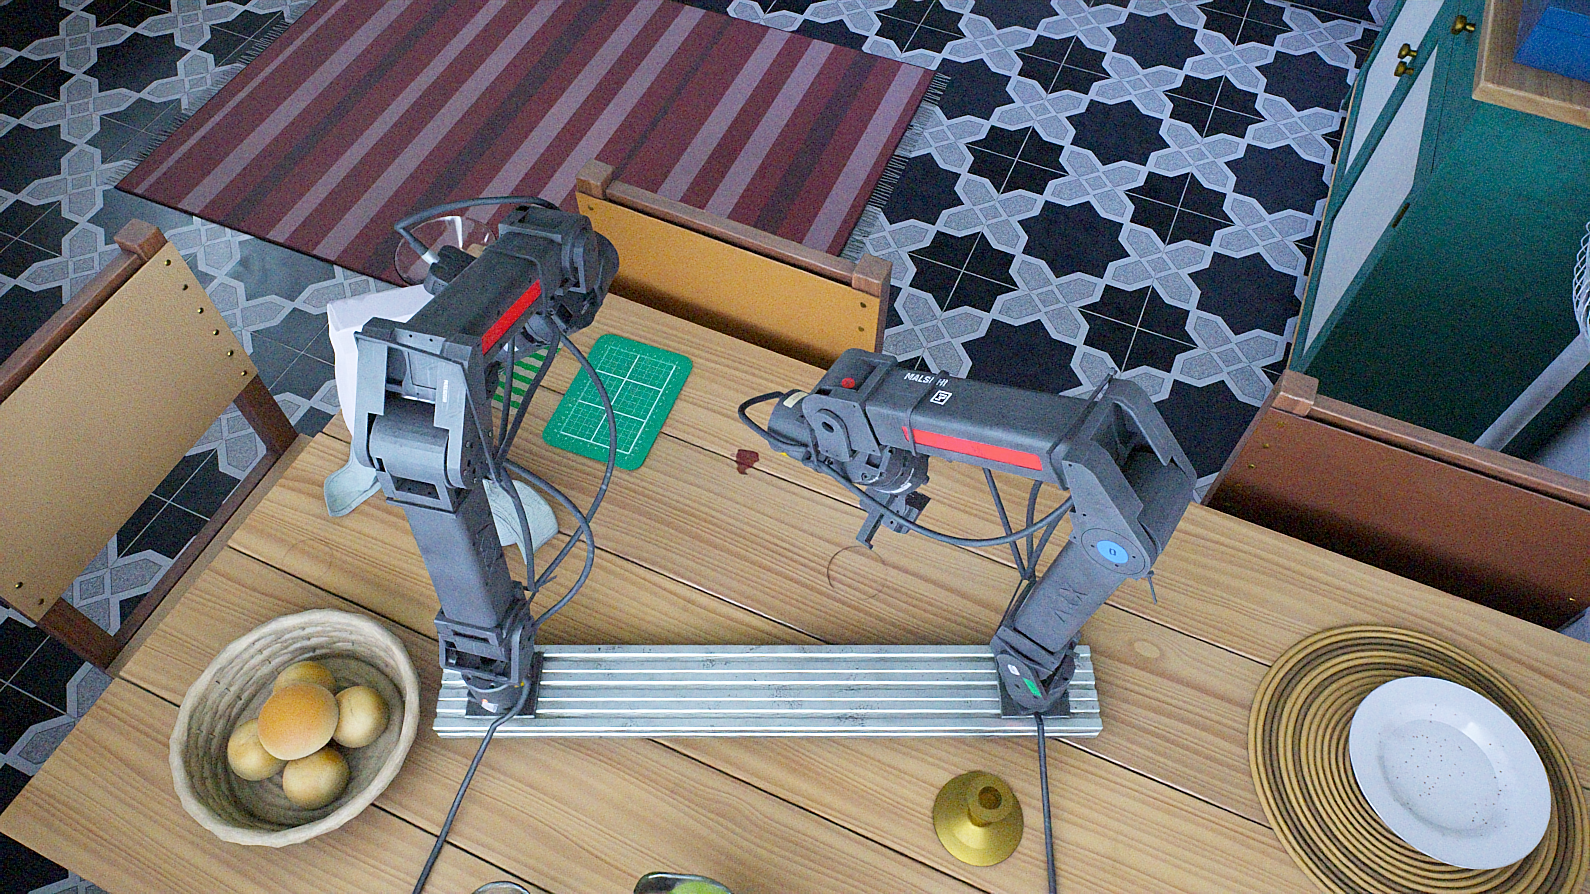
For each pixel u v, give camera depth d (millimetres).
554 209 993
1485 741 1092
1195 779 1084
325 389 2279
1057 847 1046
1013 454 789
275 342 2348
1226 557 1223
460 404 777
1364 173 2213
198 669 1138
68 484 1300
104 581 2027
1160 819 1061
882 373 872
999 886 1025
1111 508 737
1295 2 3054
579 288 991
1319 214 2594
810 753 1094
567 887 1022
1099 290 2453
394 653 1086
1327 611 1187
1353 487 1242
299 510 1245
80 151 2676
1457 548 1250
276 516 1241
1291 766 1087
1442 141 1651
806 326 1384
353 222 2541
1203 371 2327
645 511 1249
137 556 2057
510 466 883
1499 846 1028
